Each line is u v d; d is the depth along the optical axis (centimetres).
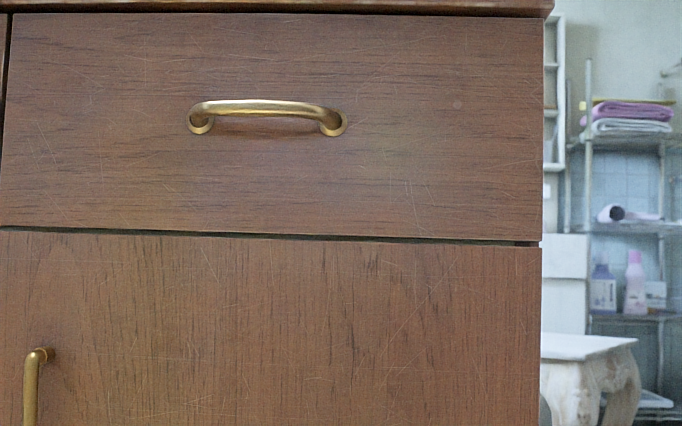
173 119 52.6
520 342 50.4
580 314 269.1
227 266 51.7
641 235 316.0
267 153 52.2
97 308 51.9
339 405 50.7
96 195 52.5
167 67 52.9
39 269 52.3
